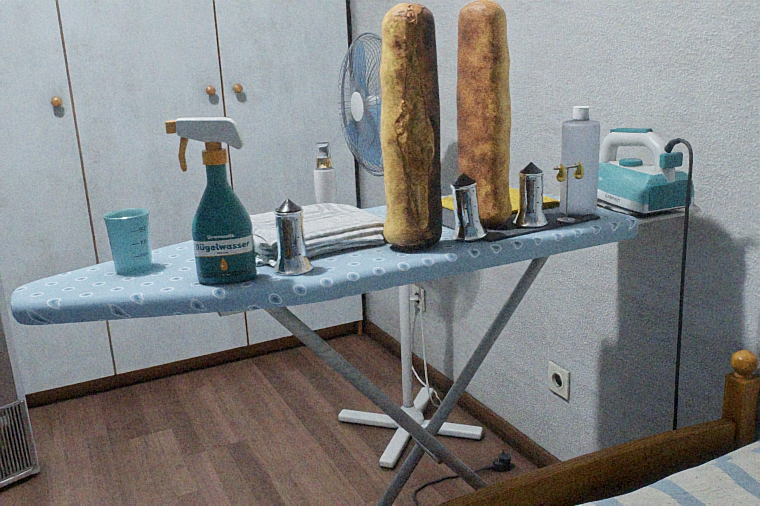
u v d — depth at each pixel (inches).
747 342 53.99
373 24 100.67
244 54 99.62
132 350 102.17
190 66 96.78
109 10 90.80
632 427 66.74
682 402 60.75
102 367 100.82
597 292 68.11
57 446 89.48
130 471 83.49
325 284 38.81
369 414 91.56
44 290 38.99
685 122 55.86
